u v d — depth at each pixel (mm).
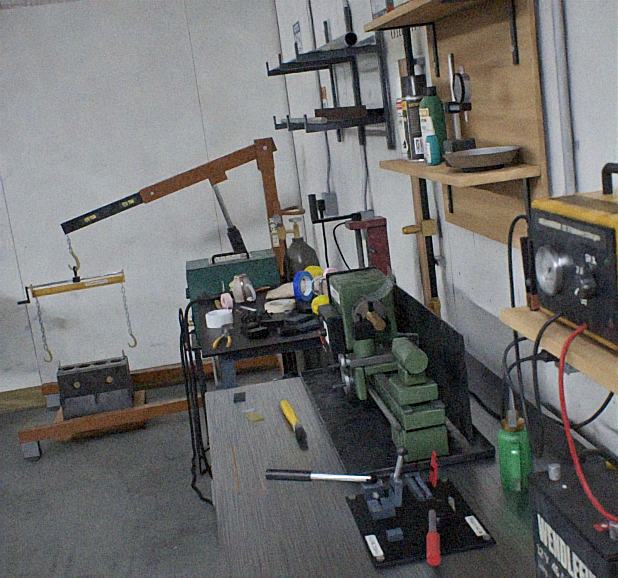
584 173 1499
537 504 1222
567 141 1512
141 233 5346
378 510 1525
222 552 1500
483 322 2190
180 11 5144
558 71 1491
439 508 1479
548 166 1644
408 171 1963
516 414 1570
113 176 5260
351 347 2208
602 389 1562
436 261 2447
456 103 1800
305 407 2164
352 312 2165
